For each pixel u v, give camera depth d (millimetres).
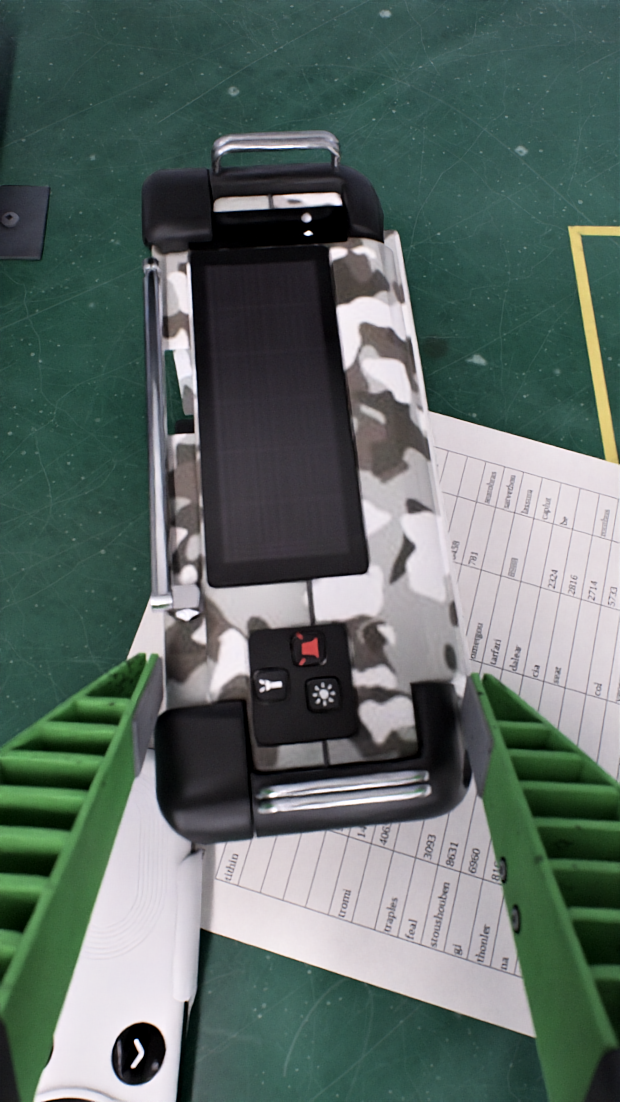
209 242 212
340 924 239
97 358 305
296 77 361
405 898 243
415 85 363
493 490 292
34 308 312
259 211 216
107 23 368
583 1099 94
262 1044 228
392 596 180
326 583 180
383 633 177
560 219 339
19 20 366
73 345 307
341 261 212
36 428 293
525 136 355
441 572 188
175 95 354
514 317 320
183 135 346
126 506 284
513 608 277
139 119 348
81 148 341
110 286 317
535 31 379
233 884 242
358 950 237
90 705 151
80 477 287
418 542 186
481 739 153
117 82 355
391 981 234
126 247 324
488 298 323
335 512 186
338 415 195
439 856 247
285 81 360
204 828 160
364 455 192
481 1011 233
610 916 107
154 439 192
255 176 215
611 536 288
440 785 165
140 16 370
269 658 173
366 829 249
